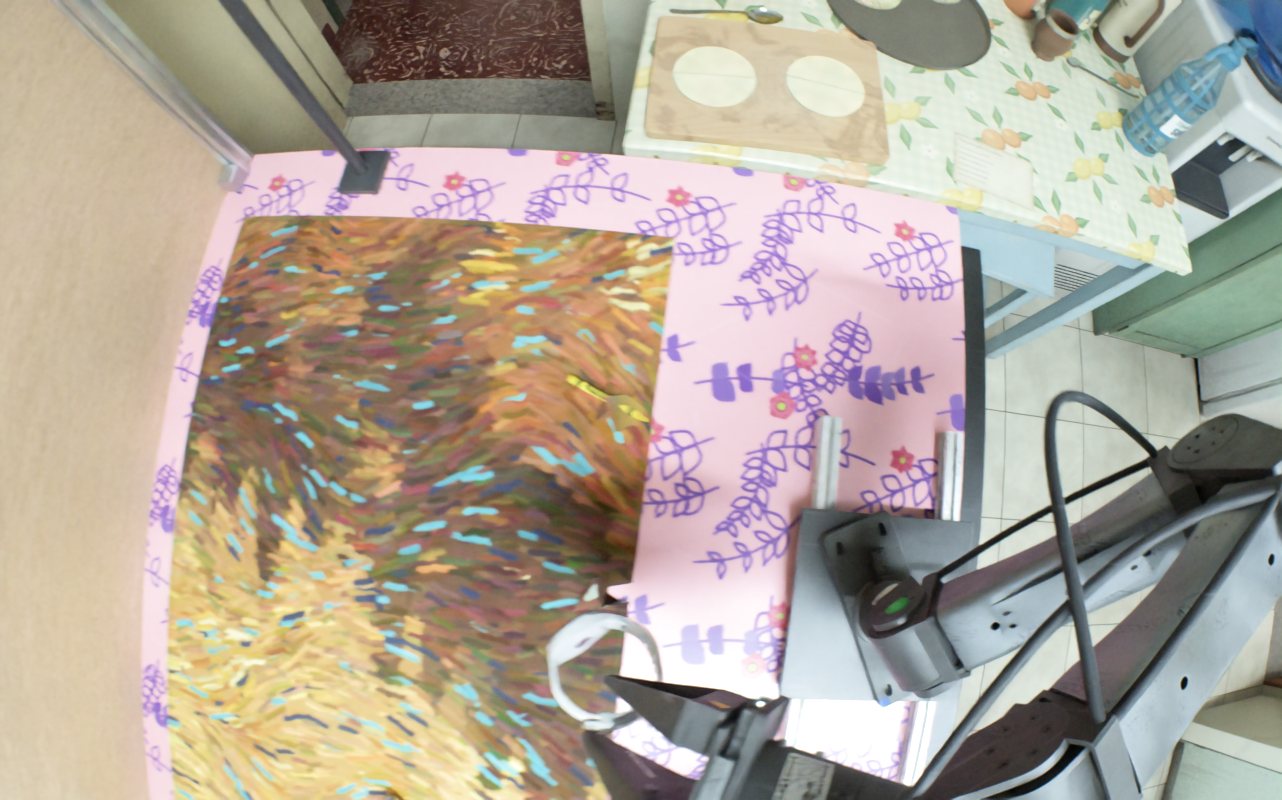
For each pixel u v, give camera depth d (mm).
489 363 609
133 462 552
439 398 603
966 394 602
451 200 646
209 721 536
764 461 589
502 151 656
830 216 637
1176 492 270
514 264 629
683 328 614
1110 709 176
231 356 616
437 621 562
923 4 846
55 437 425
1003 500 1430
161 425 600
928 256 628
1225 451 244
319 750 534
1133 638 200
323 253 637
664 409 599
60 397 429
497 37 1714
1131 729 171
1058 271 1363
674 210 639
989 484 1439
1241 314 1078
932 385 601
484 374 607
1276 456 195
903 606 417
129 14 697
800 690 523
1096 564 309
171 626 557
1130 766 161
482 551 575
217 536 577
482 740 540
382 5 1768
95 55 369
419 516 581
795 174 802
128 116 448
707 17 837
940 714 540
